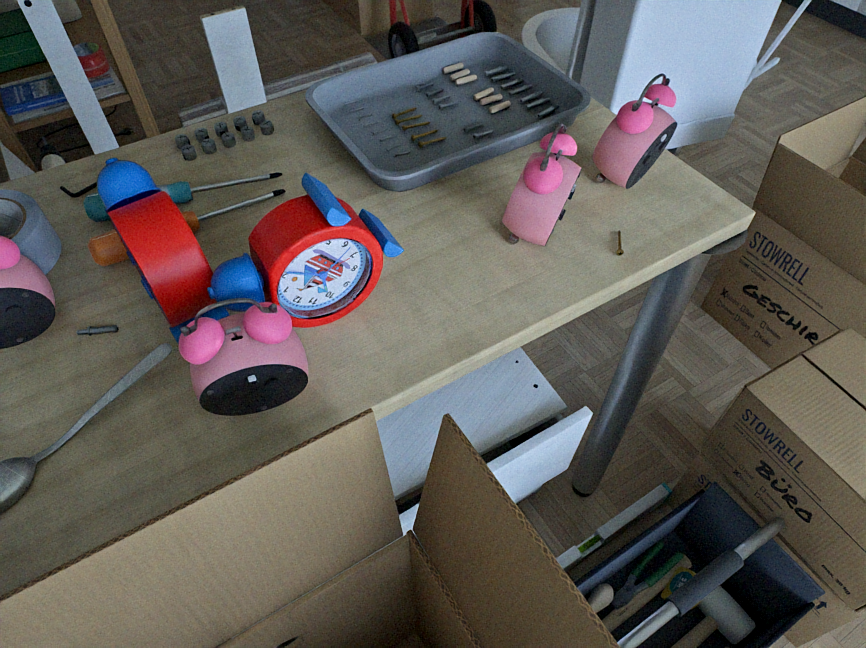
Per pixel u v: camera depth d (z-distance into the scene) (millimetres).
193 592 403
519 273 603
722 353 1438
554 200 563
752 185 1824
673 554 1141
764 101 2107
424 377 526
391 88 805
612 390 941
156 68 2249
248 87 1368
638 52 1209
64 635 363
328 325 562
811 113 2061
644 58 1224
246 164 713
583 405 1350
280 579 447
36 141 1967
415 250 623
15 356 541
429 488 443
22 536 441
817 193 1123
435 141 729
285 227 487
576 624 327
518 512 349
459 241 632
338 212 476
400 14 2431
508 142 704
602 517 1192
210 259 616
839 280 1178
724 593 1049
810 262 1215
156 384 522
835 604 923
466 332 557
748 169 1872
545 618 354
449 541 441
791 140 1196
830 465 823
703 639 1024
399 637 717
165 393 517
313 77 1989
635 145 621
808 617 988
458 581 449
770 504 953
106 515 451
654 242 630
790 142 1199
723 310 1464
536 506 1206
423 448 949
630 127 607
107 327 554
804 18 2488
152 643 411
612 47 1239
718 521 1035
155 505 455
